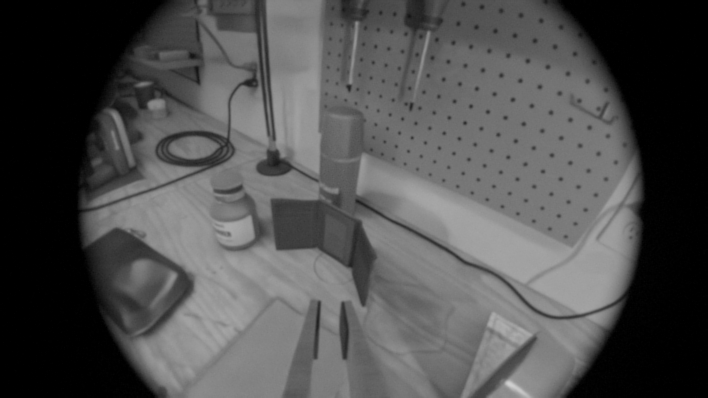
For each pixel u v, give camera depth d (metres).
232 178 0.364
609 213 0.302
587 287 0.357
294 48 0.518
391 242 0.468
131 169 0.532
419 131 0.407
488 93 0.322
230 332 0.294
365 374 0.073
